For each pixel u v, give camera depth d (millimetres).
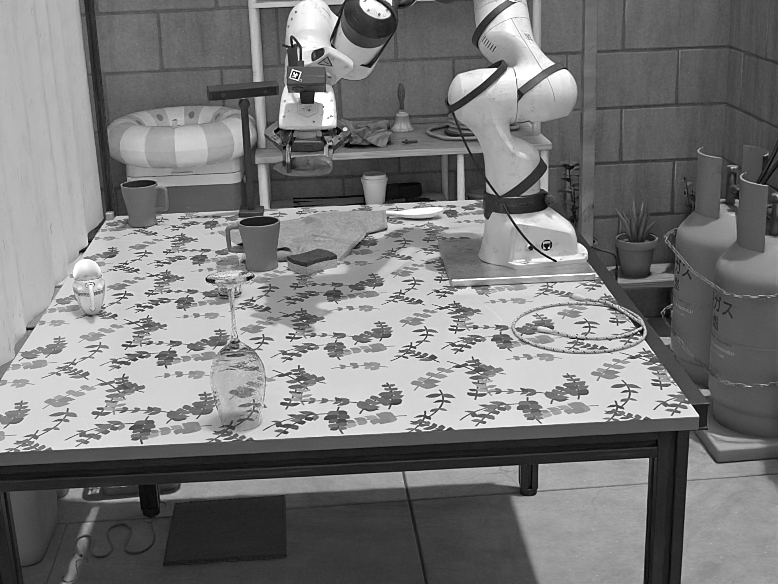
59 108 2516
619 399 1798
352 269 2465
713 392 3456
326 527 3072
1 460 1695
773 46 3784
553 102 2319
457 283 2330
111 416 1799
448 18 4067
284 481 3322
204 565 2914
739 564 2836
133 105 4071
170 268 2514
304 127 2070
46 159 2369
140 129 3661
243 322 2179
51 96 2457
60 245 2443
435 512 3128
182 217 2914
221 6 3992
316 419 1766
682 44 4162
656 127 4248
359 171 4210
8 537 1755
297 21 2170
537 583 2791
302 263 2434
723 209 3624
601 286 2308
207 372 1955
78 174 2644
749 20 3971
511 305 2220
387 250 2587
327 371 1942
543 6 4080
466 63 4121
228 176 3838
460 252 2503
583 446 1759
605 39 4134
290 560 2924
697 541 2943
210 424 1761
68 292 2381
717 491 3182
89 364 2005
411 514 3133
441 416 1762
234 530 3054
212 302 2293
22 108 2183
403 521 3089
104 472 1732
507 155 2346
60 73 2537
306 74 2030
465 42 4097
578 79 4170
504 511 3121
